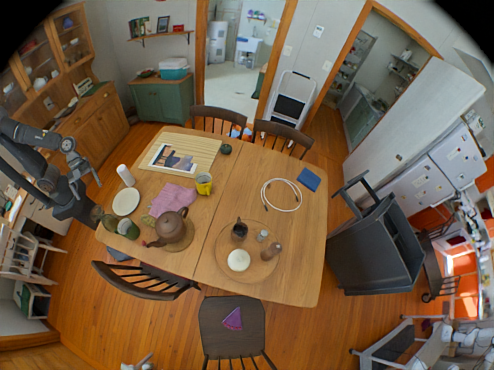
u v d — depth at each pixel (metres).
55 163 0.837
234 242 0.743
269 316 1.376
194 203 0.804
